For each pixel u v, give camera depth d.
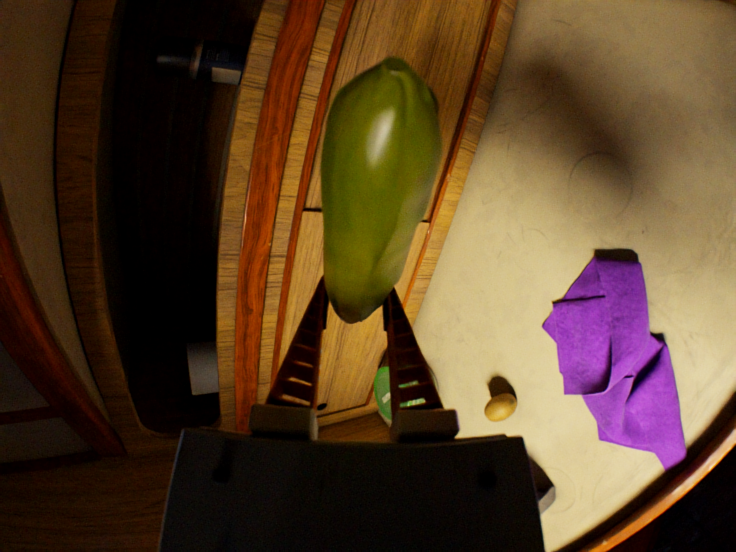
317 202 0.417
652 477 0.237
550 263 0.389
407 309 0.599
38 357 0.204
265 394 0.527
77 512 0.292
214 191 0.626
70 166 0.223
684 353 0.232
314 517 0.085
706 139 0.193
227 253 0.371
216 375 0.514
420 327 0.618
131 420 0.405
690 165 0.217
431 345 0.592
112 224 0.515
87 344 0.316
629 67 0.253
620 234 0.303
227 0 0.368
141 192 0.542
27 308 0.175
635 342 0.268
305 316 0.160
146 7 0.307
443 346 0.565
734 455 0.461
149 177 0.530
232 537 0.075
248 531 0.078
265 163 0.333
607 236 0.318
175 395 0.612
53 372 0.227
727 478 0.456
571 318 0.353
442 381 0.566
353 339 0.574
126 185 0.514
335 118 0.069
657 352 0.258
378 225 0.087
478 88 0.424
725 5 0.108
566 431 0.355
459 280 0.532
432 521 0.085
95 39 0.175
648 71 0.233
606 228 0.318
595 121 0.312
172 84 0.429
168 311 0.812
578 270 0.354
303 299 0.473
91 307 0.301
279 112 0.311
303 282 0.458
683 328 0.235
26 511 0.228
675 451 0.213
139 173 0.518
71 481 0.332
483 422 0.482
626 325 0.280
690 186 0.221
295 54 0.283
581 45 0.301
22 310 0.168
